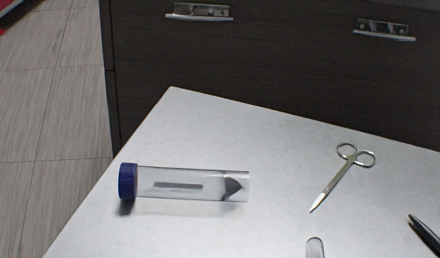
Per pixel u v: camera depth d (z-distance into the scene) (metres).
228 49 0.825
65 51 2.253
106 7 0.794
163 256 0.427
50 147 1.746
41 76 2.091
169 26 0.807
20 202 1.539
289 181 0.503
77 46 2.289
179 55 0.839
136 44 0.832
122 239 0.439
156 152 0.528
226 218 0.463
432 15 0.748
